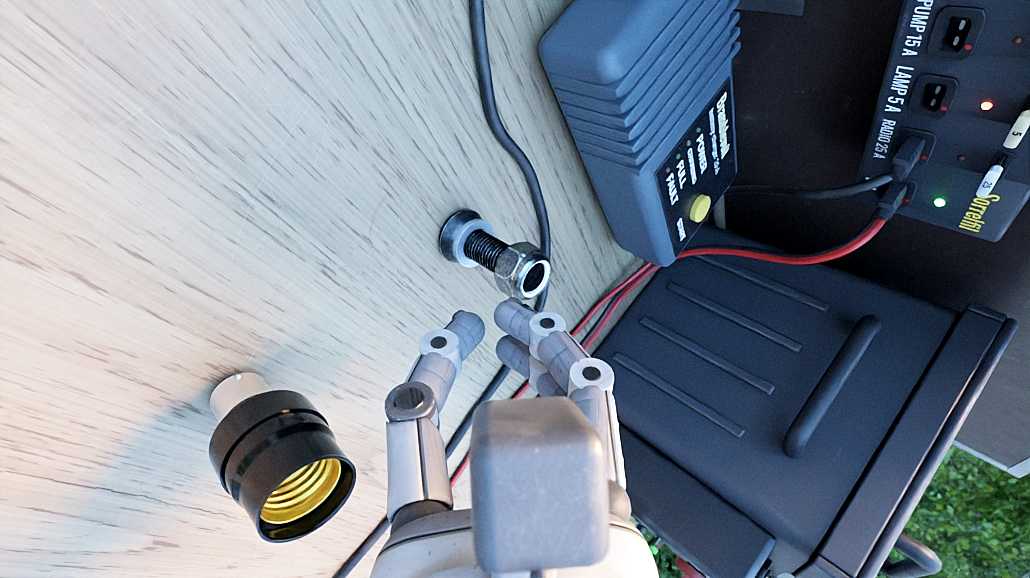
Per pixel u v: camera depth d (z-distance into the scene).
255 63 0.168
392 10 0.192
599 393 0.161
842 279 0.398
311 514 0.186
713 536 0.353
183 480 0.217
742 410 0.375
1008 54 0.220
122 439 0.191
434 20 0.205
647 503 0.379
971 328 0.345
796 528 0.327
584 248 0.362
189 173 0.168
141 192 0.161
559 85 0.249
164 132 0.158
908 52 0.246
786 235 0.486
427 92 0.218
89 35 0.137
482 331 0.207
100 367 0.175
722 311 0.416
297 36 0.173
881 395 0.347
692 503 0.368
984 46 0.223
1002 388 0.458
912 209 0.317
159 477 0.208
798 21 0.312
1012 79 0.226
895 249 0.409
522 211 0.296
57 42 0.133
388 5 0.190
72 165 0.146
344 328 0.242
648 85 0.239
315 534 0.292
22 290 0.151
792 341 0.384
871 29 0.288
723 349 0.404
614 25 0.219
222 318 0.198
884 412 0.342
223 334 0.201
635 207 0.304
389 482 0.152
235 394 0.198
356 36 0.187
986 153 0.260
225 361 0.206
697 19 0.244
